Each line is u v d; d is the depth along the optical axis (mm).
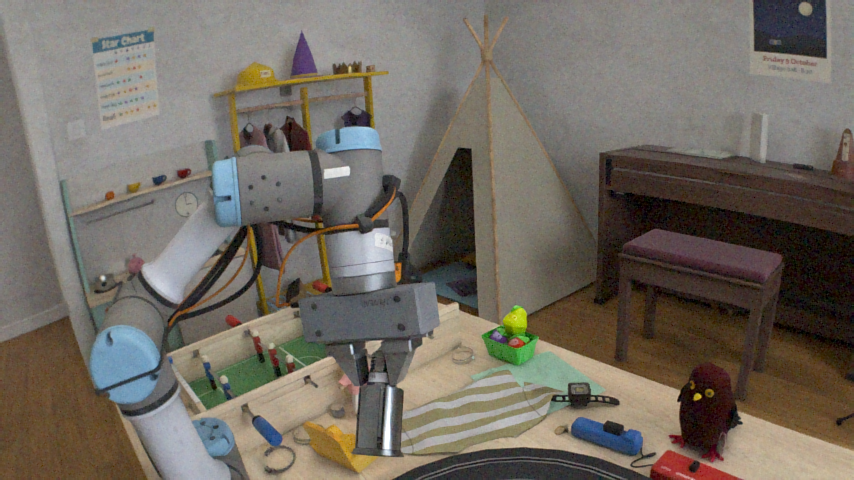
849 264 2230
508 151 2699
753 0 2144
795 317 2393
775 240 2460
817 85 2107
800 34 2061
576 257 2990
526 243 2723
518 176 2732
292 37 2355
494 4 3169
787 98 2234
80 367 2218
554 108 3165
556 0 2871
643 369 2189
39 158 1564
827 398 1897
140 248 2047
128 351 394
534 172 2820
